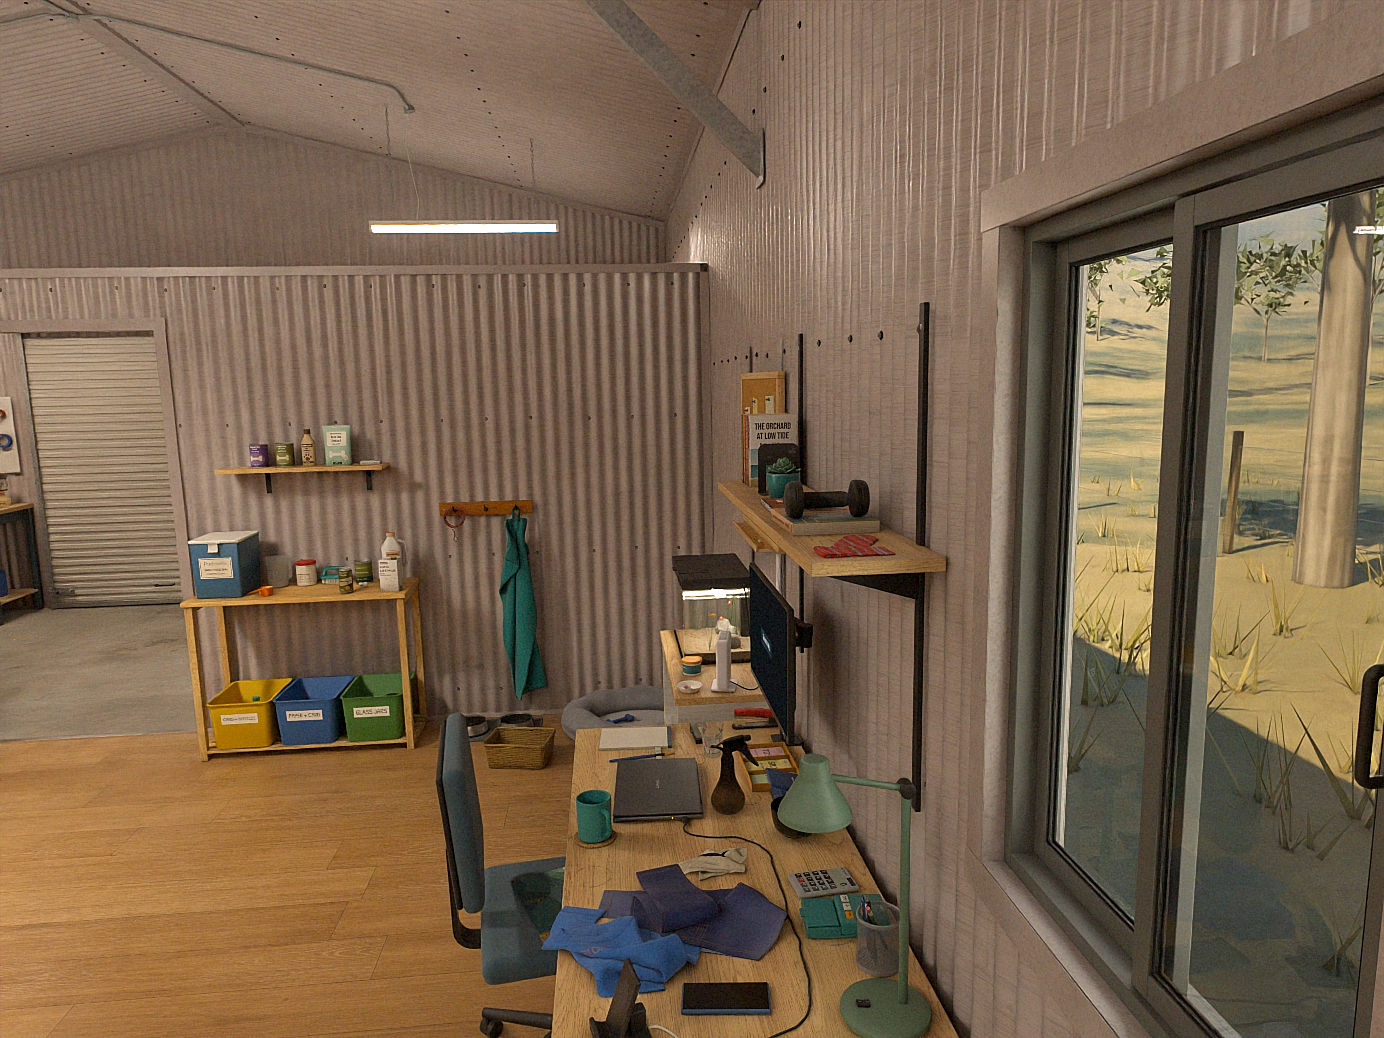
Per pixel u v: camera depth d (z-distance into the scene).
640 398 4.795
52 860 3.537
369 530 4.759
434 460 4.736
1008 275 1.274
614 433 4.814
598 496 4.849
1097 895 1.209
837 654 2.302
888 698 1.861
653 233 7.769
